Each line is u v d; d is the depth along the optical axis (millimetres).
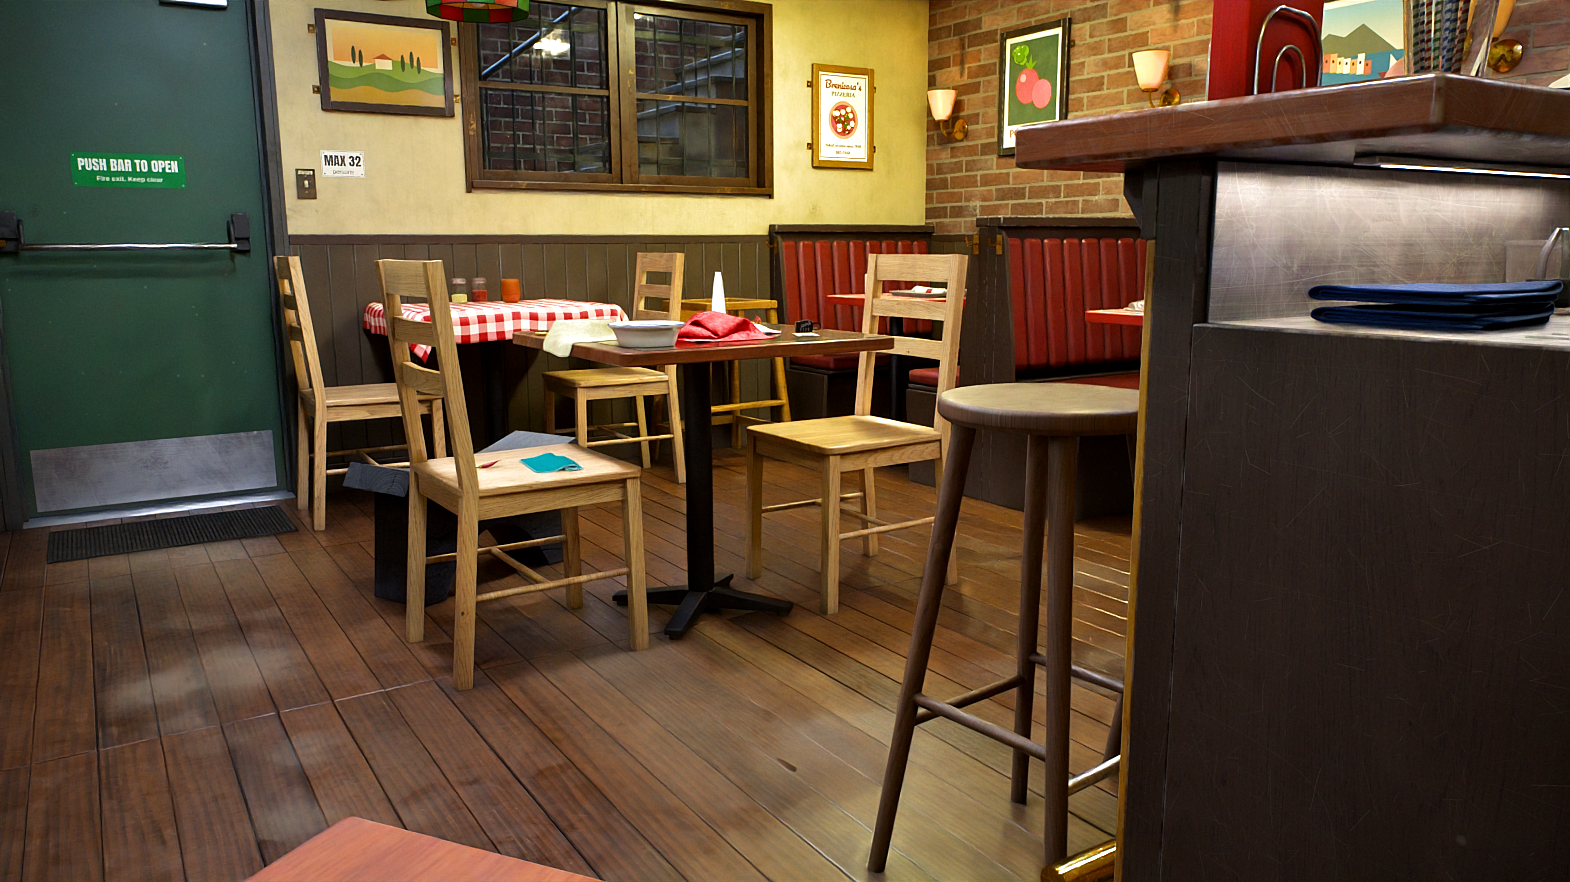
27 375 3947
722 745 2182
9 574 3359
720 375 5325
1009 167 5312
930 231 5793
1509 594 842
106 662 2639
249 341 4317
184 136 4100
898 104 5672
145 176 4050
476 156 4552
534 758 2131
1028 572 1794
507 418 4787
